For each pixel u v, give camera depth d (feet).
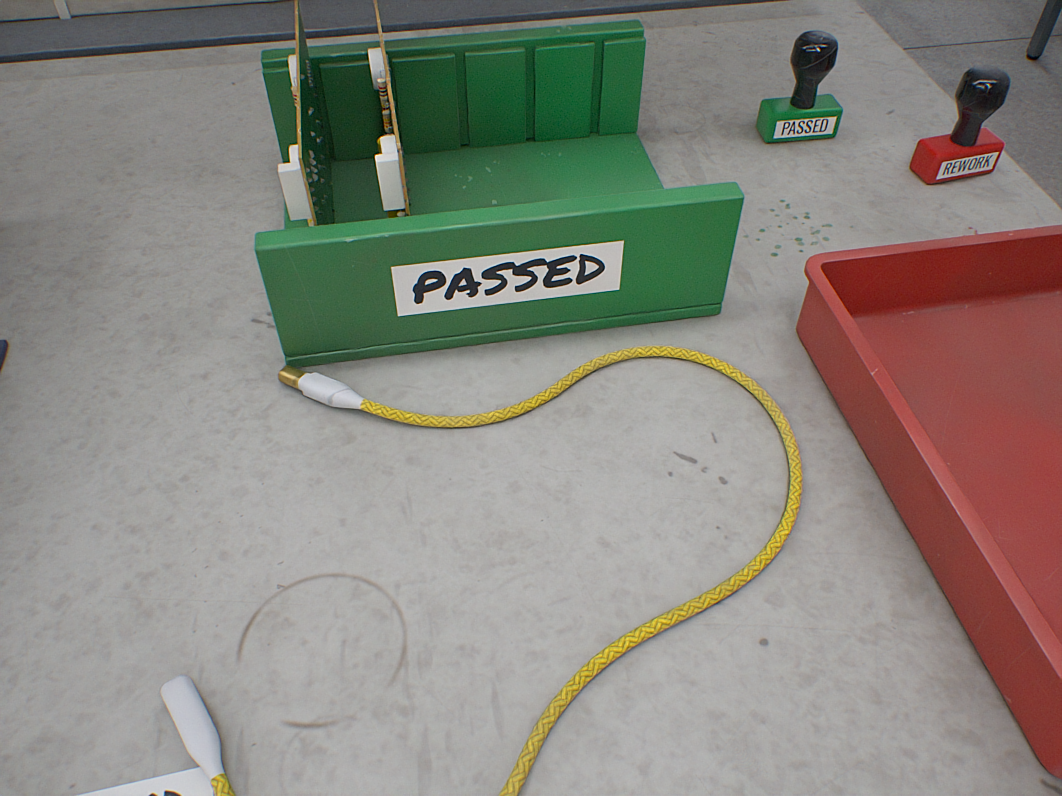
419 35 2.290
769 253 1.689
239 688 1.103
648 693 1.100
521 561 1.228
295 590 1.196
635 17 2.364
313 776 1.031
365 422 1.398
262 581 1.205
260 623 1.163
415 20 2.312
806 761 1.045
